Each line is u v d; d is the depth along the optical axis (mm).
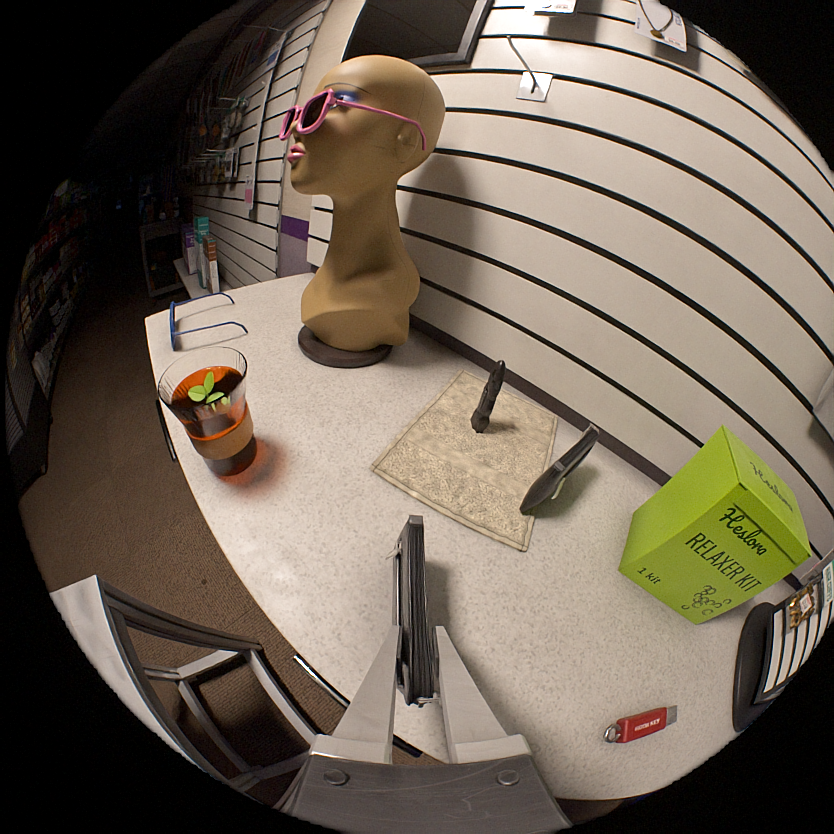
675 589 204
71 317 1107
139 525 667
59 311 835
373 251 338
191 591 614
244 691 438
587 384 384
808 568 171
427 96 210
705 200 191
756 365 221
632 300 301
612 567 253
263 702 436
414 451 318
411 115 218
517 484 317
